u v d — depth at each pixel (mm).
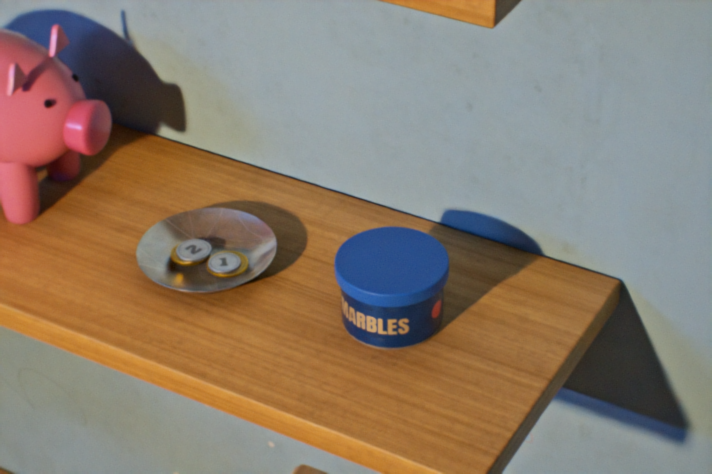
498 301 967
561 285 979
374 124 1022
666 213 942
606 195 958
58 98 1003
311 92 1035
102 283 988
